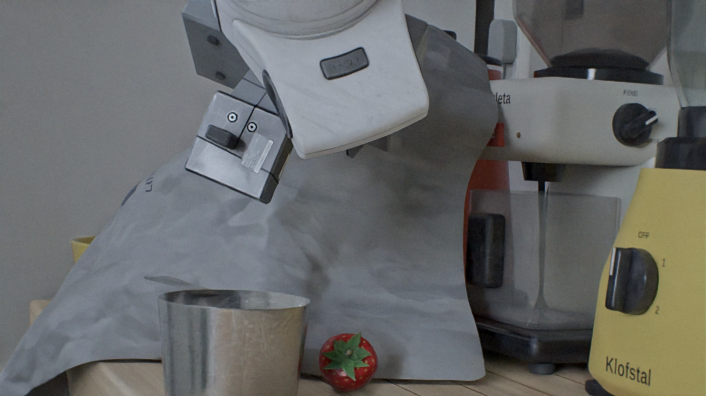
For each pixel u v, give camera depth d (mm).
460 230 822
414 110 553
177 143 1160
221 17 570
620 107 797
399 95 551
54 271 1124
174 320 629
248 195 591
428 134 804
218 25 584
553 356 790
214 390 623
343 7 535
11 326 1112
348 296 772
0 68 1097
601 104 794
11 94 1101
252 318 618
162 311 638
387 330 754
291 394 645
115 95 1136
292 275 750
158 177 818
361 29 552
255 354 622
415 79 552
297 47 548
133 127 1144
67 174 1124
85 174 1130
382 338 749
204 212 785
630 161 815
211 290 693
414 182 816
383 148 659
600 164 814
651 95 813
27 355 805
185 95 1161
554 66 854
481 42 1364
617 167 845
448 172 824
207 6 622
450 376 745
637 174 825
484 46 1358
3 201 1104
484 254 822
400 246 800
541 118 784
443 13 1256
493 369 807
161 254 782
